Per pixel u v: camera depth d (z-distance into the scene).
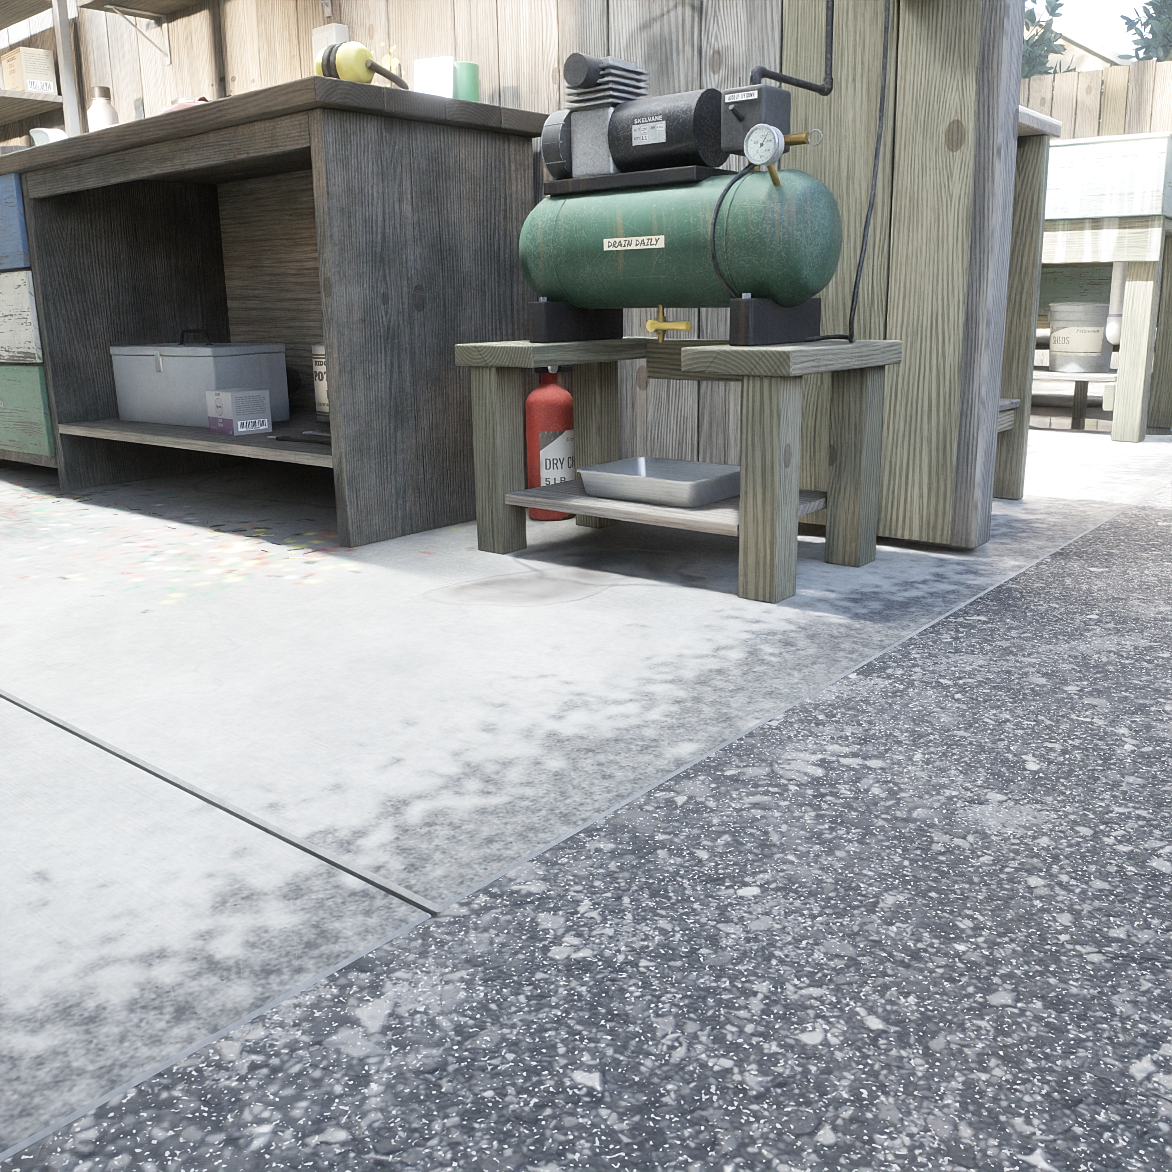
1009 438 2.555
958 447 1.996
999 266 1.911
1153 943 0.808
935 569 1.938
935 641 1.535
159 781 1.122
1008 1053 0.694
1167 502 2.525
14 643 1.599
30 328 2.856
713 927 0.845
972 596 1.760
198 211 3.126
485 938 0.836
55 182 2.654
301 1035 0.725
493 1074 0.686
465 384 2.363
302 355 3.062
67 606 1.796
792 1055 0.698
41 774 1.142
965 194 1.877
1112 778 1.088
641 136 1.848
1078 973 0.775
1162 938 0.813
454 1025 0.734
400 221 2.157
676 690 1.362
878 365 1.842
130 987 0.778
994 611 1.675
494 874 0.931
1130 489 2.700
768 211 1.691
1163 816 1.006
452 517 2.393
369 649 1.545
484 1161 0.615
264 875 0.933
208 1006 0.757
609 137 1.892
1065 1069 0.677
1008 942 0.815
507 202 2.376
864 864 0.935
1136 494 2.632
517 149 2.374
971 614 1.661
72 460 2.954
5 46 3.929
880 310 2.021
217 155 2.204
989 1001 0.747
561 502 1.987
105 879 0.929
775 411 1.660
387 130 2.098
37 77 3.576
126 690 1.393
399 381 2.219
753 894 0.891
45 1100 0.664
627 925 0.850
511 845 0.980
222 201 3.156
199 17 3.147
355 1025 0.735
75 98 3.609
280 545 2.227
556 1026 0.732
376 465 2.206
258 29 2.987
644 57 2.227
